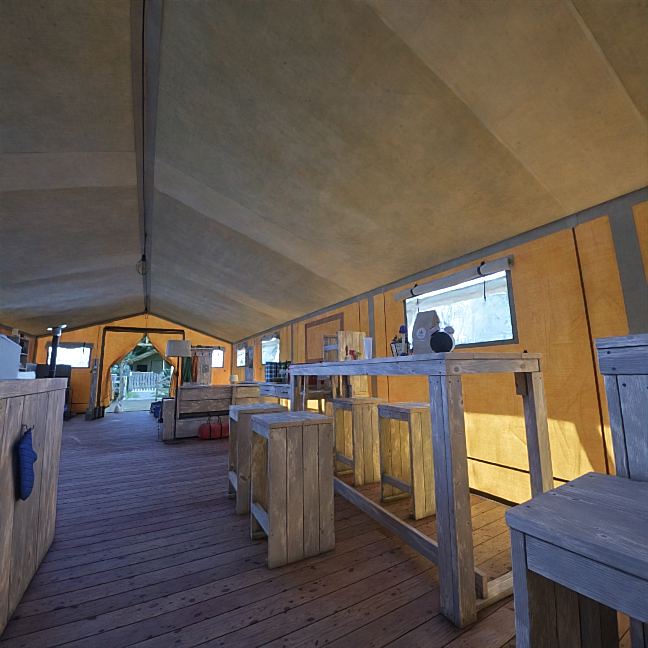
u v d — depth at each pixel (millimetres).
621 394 753
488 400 2428
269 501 1617
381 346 3610
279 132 1995
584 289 1910
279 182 2430
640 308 1665
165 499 2471
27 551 1383
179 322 9314
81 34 1505
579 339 1919
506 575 1412
